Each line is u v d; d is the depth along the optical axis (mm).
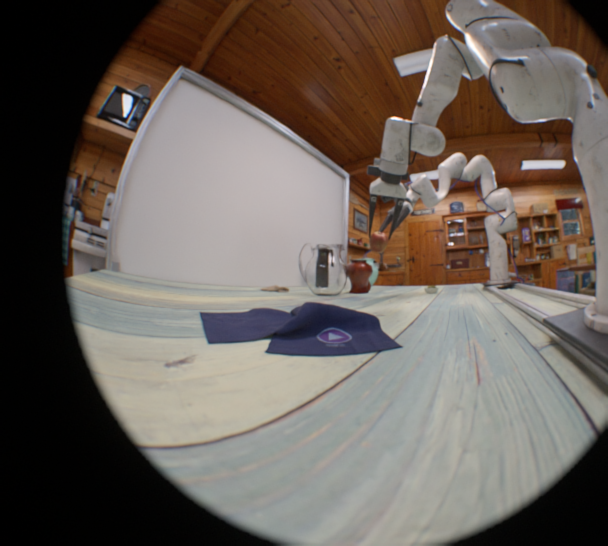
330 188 1600
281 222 1117
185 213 572
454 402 89
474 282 3223
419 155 2693
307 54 1204
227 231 784
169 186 484
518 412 50
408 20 842
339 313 281
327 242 1514
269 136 1025
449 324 296
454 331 253
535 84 88
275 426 64
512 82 107
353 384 130
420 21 830
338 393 114
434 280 4086
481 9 108
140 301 147
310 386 120
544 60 61
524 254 3116
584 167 76
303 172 1313
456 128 2200
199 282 616
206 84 523
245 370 121
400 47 1153
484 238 3663
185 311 220
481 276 3171
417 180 767
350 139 2635
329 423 78
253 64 1148
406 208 685
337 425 76
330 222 1569
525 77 91
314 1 636
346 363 171
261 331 231
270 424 65
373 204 527
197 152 604
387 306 535
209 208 692
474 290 766
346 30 983
